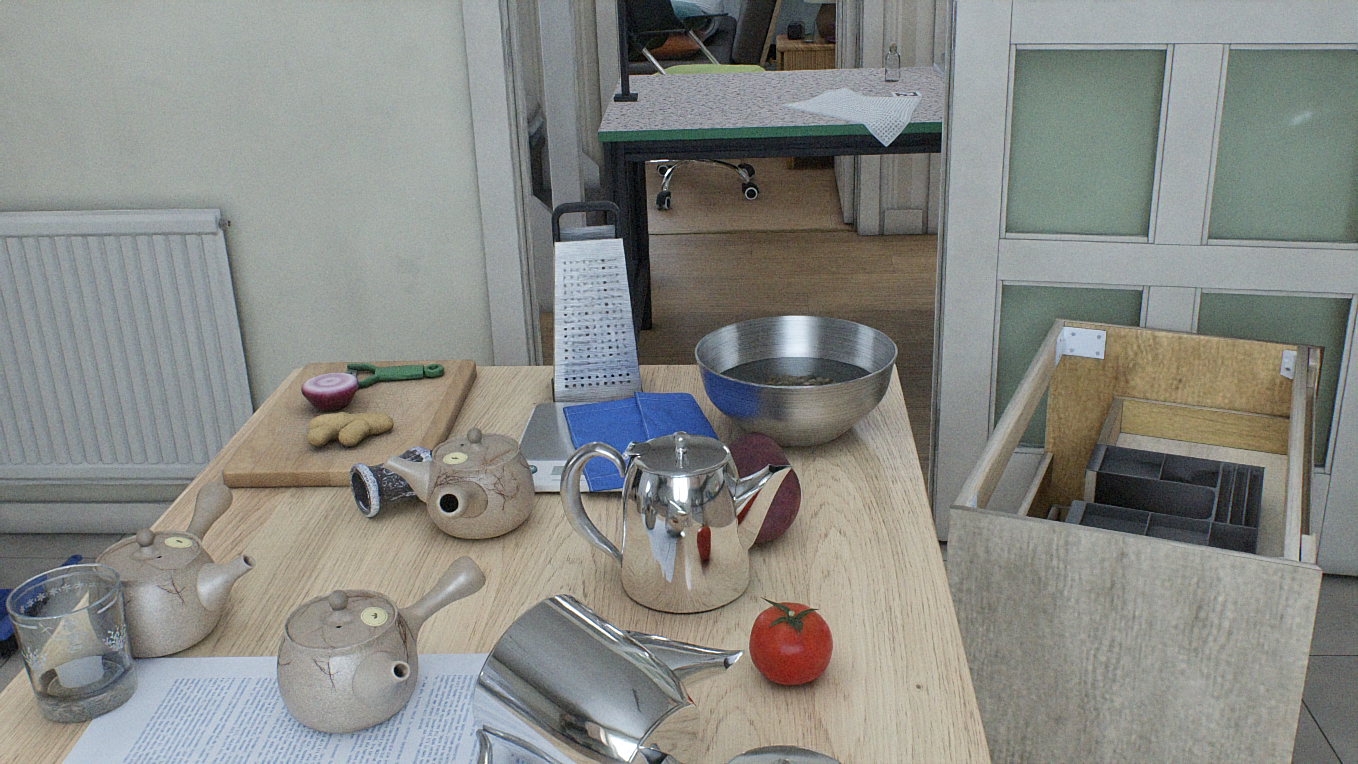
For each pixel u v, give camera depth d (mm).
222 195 2629
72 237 2624
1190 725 1713
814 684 1040
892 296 4252
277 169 2601
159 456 2800
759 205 5382
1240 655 1652
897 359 3736
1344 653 2339
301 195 2618
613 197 3135
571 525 1193
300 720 995
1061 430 2479
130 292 2659
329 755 978
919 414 3374
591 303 1541
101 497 2903
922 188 4853
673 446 1156
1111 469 2169
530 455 1414
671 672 911
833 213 5227
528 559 1240
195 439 2772
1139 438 2388
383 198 2609
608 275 1532
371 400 1565
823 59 5740
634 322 3295
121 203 2649
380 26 2485
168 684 1070
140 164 2616
